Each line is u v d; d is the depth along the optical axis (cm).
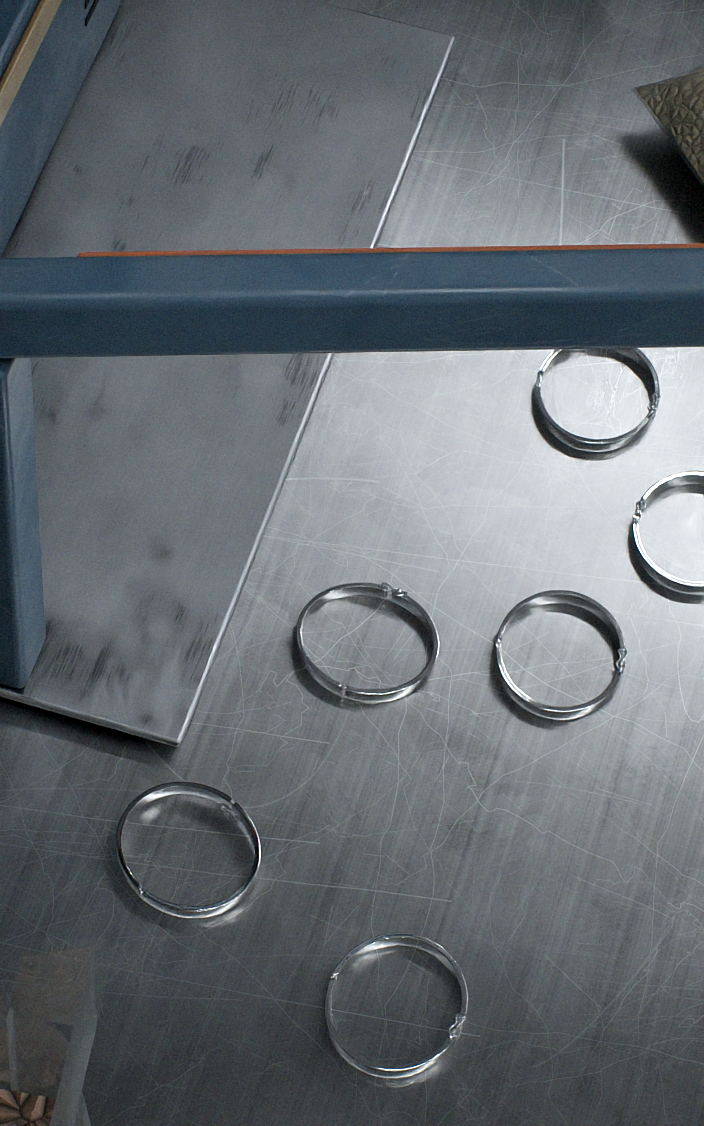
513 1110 130.9
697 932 135.7
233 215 155.0
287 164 156.9
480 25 163.9
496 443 149.4
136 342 122.1
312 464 148.3
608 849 137.7
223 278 120.9
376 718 140.9
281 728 140.5
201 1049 131.9
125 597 142.7
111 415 148.2
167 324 121.3
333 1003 133.2
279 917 135.3
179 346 122.4
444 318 121.9
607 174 158.7
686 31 164.2
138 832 137.3
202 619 142.2
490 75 162.0
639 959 134.9
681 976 134.5
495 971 134.3
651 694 142.1
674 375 152.0
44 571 143.3
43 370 149.5
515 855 137.4
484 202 157.4
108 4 159.1
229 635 143.0
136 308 120.6
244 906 135.6
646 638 143.8
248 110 158.8
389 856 137.2
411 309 121.3
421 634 143.4
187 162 156.8
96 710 139.4
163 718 139.3
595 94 161.6
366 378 151.2
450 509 147.2
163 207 155.1
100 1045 131.8
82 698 139.7
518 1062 132.1
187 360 150.1
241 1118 130.2
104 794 138.3
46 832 137.2
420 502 147.4
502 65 162.4
